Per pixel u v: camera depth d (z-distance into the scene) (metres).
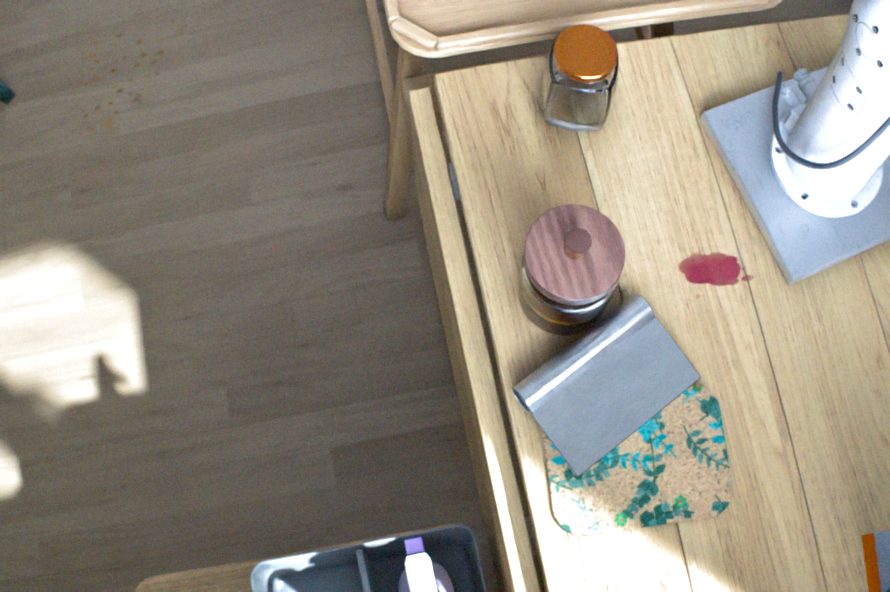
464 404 1.225
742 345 1.019
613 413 0.990
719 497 0.972
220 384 1.778
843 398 1.002
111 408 1.767
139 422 1.759
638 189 1.068
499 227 1.056
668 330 1.024
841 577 0.951
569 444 0.982
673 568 0.957
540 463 0.988
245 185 1.885
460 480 1.729
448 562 1.246
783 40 1.124
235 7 1.999
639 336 1.005
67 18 2.002
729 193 1.067
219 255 1.846
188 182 1.888
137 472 1.734
